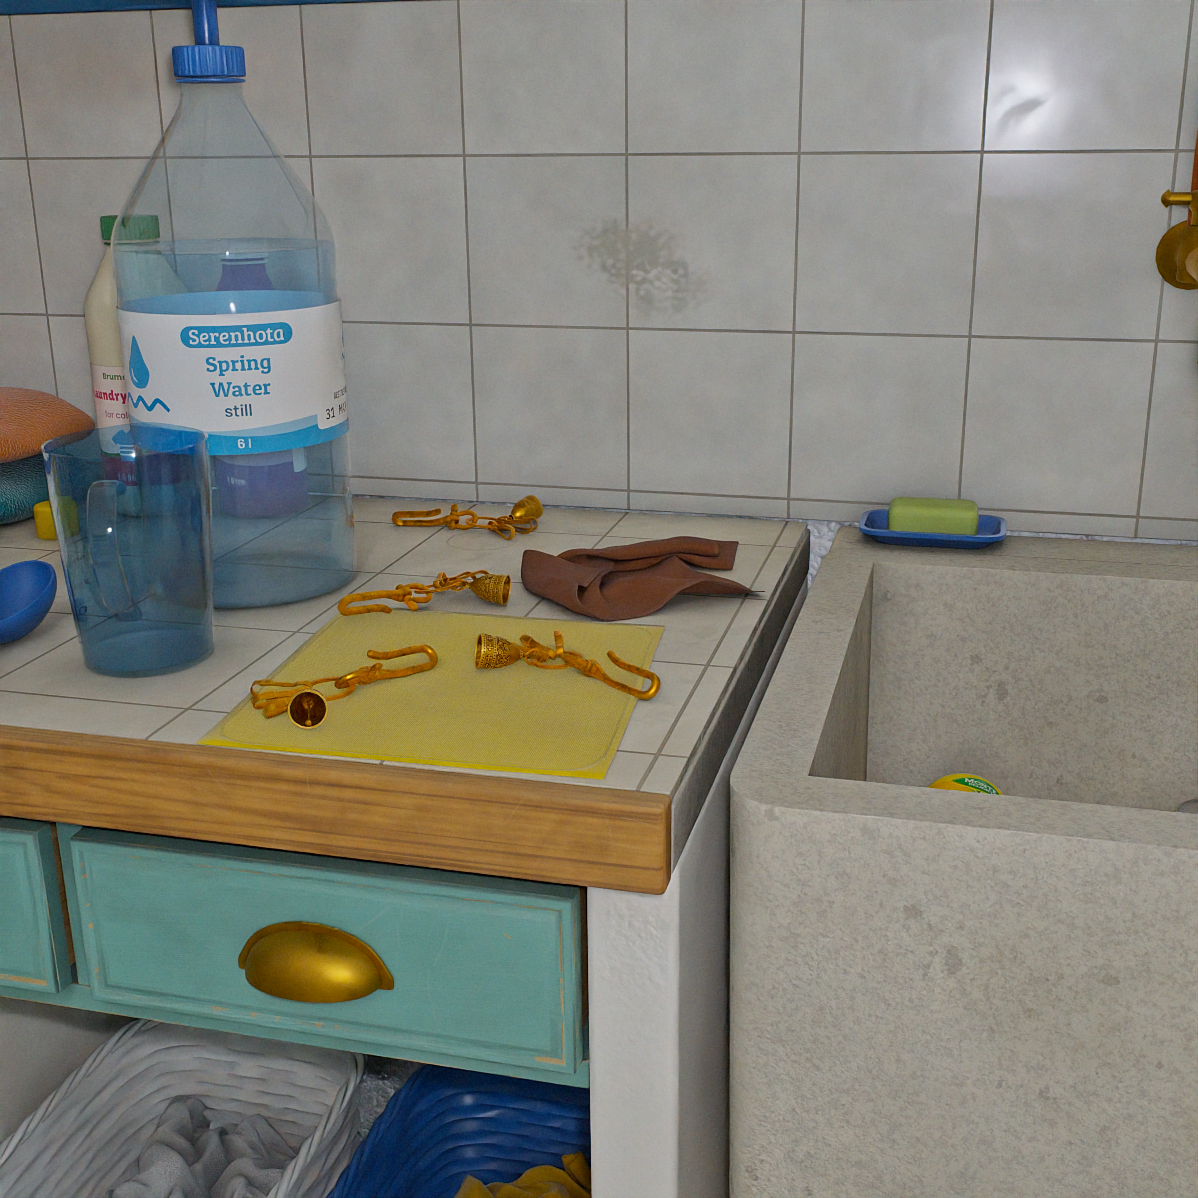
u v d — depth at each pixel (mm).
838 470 1329
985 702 1236
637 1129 892
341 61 1332
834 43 1220
